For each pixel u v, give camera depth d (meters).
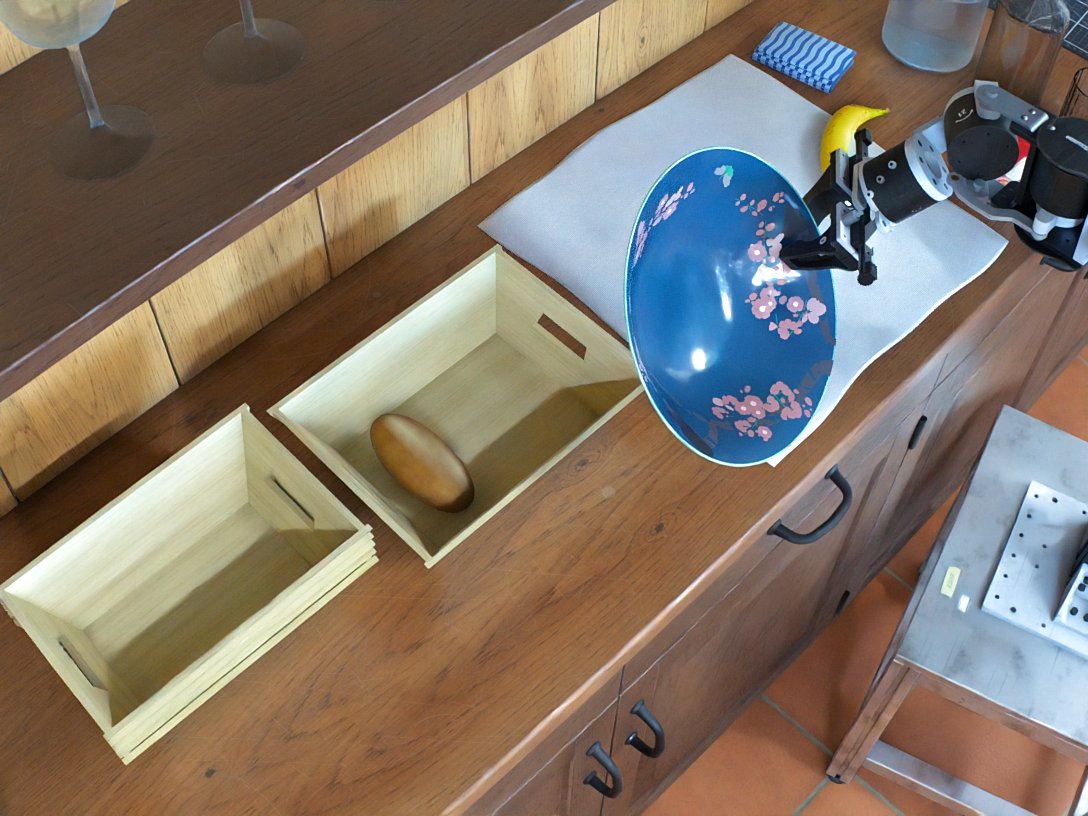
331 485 1.199
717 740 2.021
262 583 1.075
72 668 0.963
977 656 1.597
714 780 1.983
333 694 1.082
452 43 0.892
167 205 0.799
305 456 1.216
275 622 1.008
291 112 0.849
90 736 1.050
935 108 1.517
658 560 1.163
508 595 1.140
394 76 0.871
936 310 1.336
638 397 1.263
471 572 1.152
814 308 1.095
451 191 1.400
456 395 1.252
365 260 1.355
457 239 1.375
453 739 1.062
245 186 0.809
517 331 1.277
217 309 1.229
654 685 1.380
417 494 1.159
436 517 1.176
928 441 1.728
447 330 1.256
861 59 1.564
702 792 1.972
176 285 1.163
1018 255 1.385
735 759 2.003
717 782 1.981
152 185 0.809
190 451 1.067
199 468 1.078
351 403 1.207
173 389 1.252
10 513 1.171
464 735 1.064
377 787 1.036
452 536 1.165
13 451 1.128
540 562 1.159
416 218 1.383
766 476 1.215
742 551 1.196
